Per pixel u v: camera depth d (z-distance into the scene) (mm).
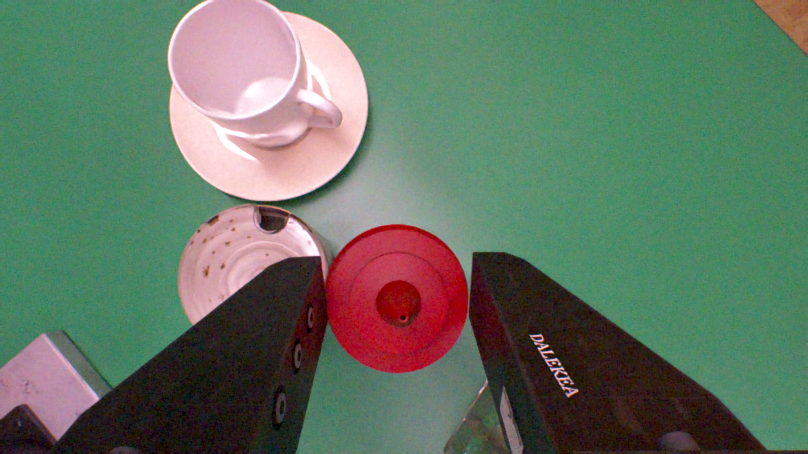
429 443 285
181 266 225
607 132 310
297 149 292
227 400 70
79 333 284
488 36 314
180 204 294
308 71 242
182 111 284
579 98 311
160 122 299
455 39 313
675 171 309
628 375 74
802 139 314
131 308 287
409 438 284
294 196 277
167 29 306
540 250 300
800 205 309
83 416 68
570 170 306
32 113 297
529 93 311
